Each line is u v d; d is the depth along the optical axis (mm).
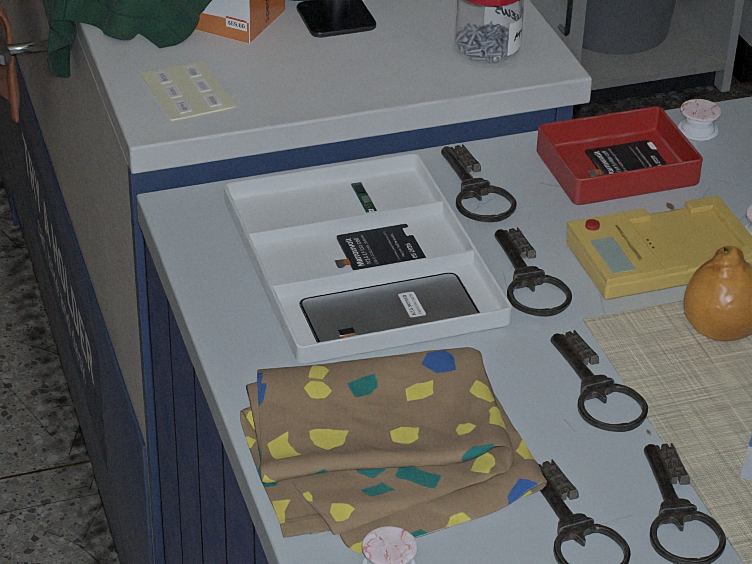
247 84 1818
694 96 3547
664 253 1646
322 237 1679
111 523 2415
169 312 1687
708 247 1655
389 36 1898
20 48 2134
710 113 1822
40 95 2397
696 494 1427
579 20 3331
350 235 1675
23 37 2479
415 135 1821
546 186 1758
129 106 1781
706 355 1558
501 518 1402
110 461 2300
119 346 2052
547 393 1519
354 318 1582
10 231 3152
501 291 1594
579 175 1767
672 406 1505
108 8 1890
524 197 1743
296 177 1734
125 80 1819
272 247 1665
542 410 1502
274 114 1775
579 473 1443
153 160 1738
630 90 3528
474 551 1374
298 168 1801
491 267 1654
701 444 1469
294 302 1602
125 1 1857
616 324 1589
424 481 1412
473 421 1447
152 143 1730
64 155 2251
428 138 1828
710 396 1516
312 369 1503
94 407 2369
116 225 1905
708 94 3554
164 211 1713
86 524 2600
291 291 1605
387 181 1752
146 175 1751
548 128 1792
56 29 1897
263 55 1863
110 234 1963
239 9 1861
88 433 2503
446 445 1430
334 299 1603
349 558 1366
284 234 1669
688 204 1698
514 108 1834
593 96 3509
